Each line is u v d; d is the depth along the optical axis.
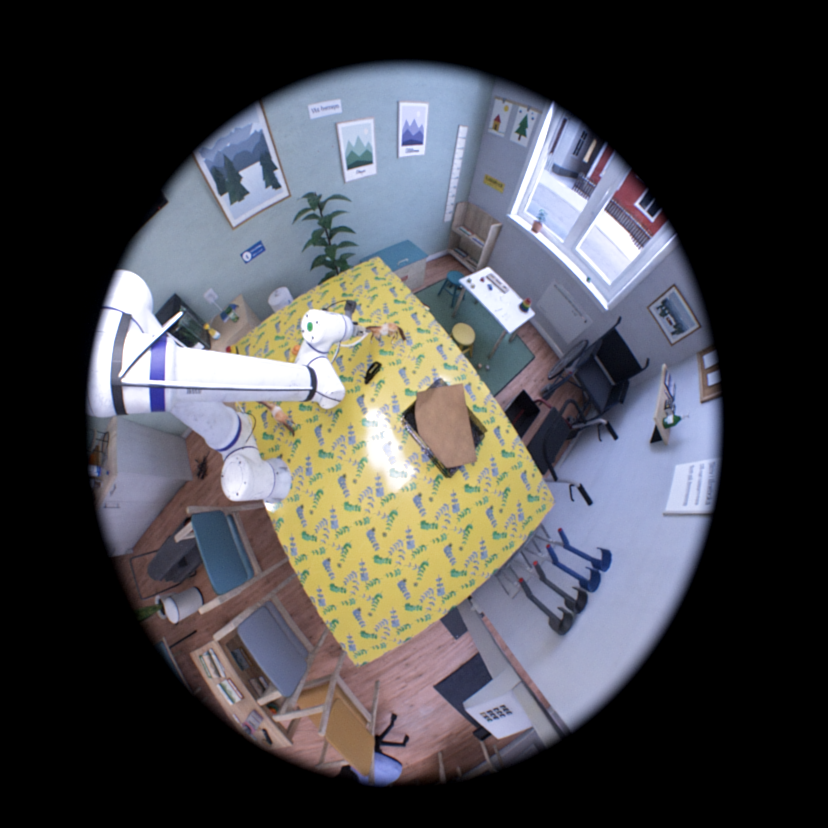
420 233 1.885
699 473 0.339
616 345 1.153
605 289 1.194
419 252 1.785
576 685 0.282
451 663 1.197
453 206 1.739
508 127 0.841
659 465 0.593
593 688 0.236
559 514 1.127
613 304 1.135
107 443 0.665
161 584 1.118
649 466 0.659
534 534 0.989
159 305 0.722
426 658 1.214
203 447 1.604
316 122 0.581
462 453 0.820
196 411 0.382
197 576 1.240
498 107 0.739
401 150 0.987
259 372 0.368
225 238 0.814
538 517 0.813
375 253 1.764
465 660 1.203
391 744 0.824
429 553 0.772
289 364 0.462
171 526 1.336
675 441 0.553
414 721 0.996
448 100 0.702
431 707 1.050
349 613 0.688
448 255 2.390
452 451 0.821
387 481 0.846
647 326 0.933
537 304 1.859
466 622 1.100
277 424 0.893
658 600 0.261
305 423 0.899
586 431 1.618
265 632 0.712
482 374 1.885
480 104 0.760
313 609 1.300
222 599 0.627
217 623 1.131
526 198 1.298
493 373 1.894
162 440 1.260
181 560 1.021
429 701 1.073
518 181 1.169
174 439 1.437
